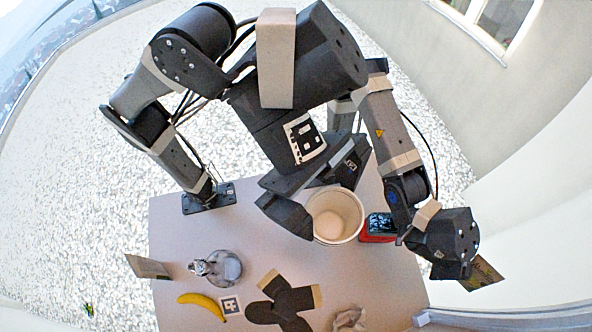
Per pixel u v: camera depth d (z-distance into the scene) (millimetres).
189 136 1689
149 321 965
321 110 1867
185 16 123
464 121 1615
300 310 501
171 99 1920
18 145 1611
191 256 558
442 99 1825
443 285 783
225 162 1577
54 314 734
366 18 2610
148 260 447
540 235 514
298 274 553
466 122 1594
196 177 482
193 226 603
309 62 126
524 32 713
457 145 1767
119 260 1140
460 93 1568
